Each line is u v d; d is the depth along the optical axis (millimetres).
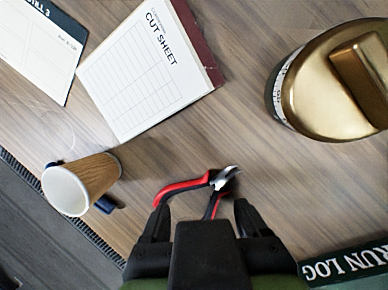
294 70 92
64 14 169
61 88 198
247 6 131
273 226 185
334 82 84
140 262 86
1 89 227
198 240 72
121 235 258
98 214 256
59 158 240
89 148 219
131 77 165
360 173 146
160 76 157
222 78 144
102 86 176
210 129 169
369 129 89
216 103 160
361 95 78
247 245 90
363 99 79
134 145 199
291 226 179
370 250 156
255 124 156
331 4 118
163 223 132
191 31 139
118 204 238
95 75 175
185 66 149
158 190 211
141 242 105
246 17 133
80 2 163
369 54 64
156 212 137
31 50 193
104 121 200
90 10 163
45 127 228
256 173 171
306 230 176
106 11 159
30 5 176
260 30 133
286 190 168
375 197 149
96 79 176
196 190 196
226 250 65
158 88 161
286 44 132
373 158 140
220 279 55
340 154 146
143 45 152
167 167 197
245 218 121
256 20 132
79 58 181
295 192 166
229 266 59
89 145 218
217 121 165
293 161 158
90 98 195
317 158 152
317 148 149
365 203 153
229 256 63
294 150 154
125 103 176
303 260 186
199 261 62
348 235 166
